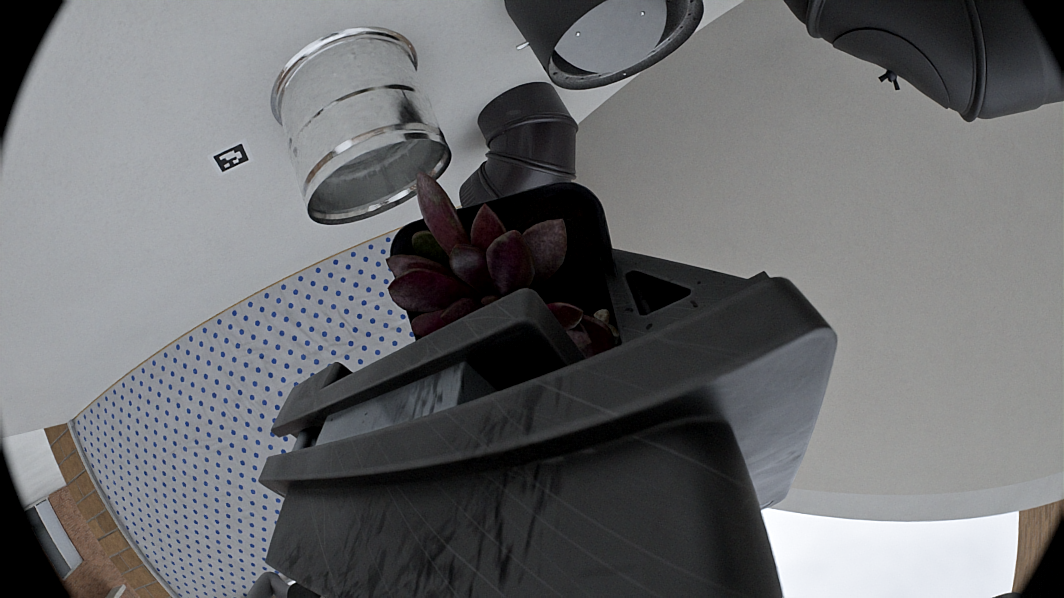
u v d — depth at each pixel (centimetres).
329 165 20.4
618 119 97.0
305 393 6.6
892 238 48.5
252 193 32.2
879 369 59.7
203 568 33.7
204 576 32.5
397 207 73.3
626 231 116.6
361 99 20.6
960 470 31.9
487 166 51.6
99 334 18.9
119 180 10.8
